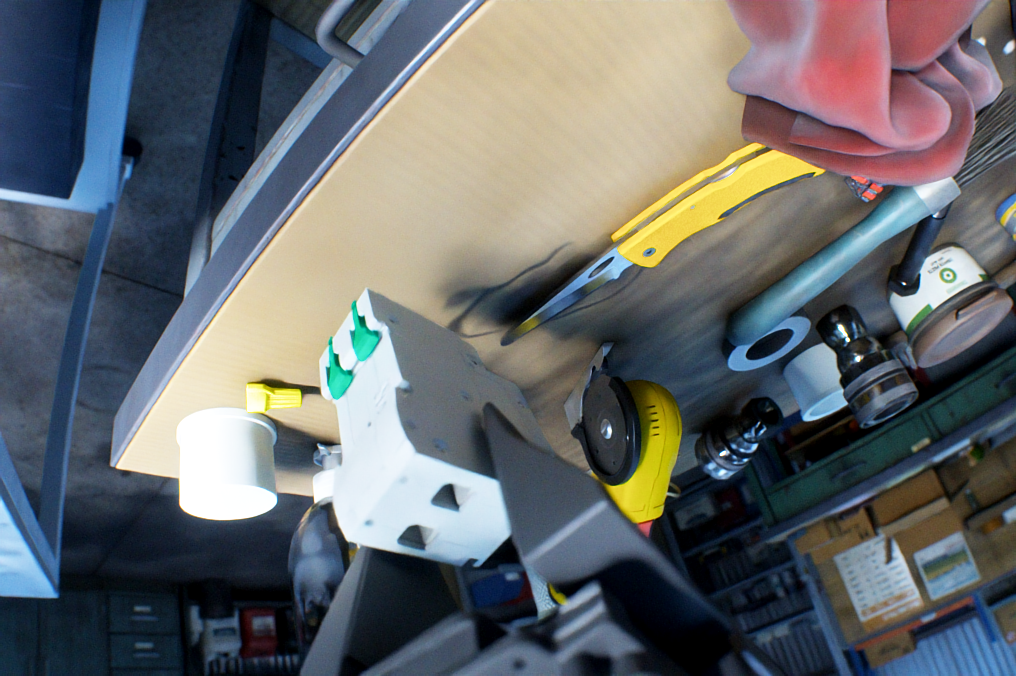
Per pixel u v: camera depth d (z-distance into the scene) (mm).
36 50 505
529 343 340
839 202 300
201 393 291
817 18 141
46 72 532
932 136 154
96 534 2441
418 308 284
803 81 157
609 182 245
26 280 1117
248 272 231
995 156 246
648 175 247
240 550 3110
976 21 202
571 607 96
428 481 145
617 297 324
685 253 305
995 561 1920
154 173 1033
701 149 241
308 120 331
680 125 226
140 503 2268
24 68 514
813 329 440
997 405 1575
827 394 449
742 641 114
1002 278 445
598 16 175
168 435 317
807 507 1936
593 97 204
